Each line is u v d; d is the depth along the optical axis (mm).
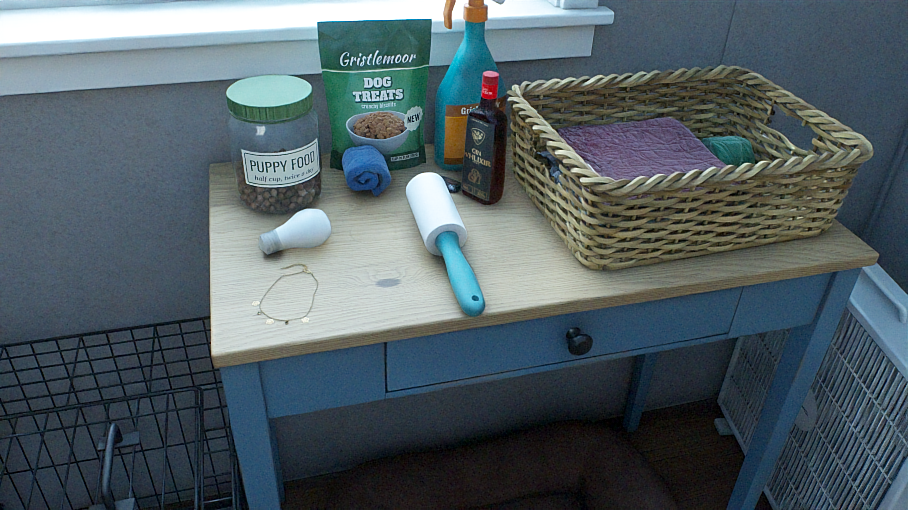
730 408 1664
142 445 1361
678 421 1699
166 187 1094
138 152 1053
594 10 1100
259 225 946
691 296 924
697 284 885
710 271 902
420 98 1040
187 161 1080
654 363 1549
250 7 1049
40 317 1156
